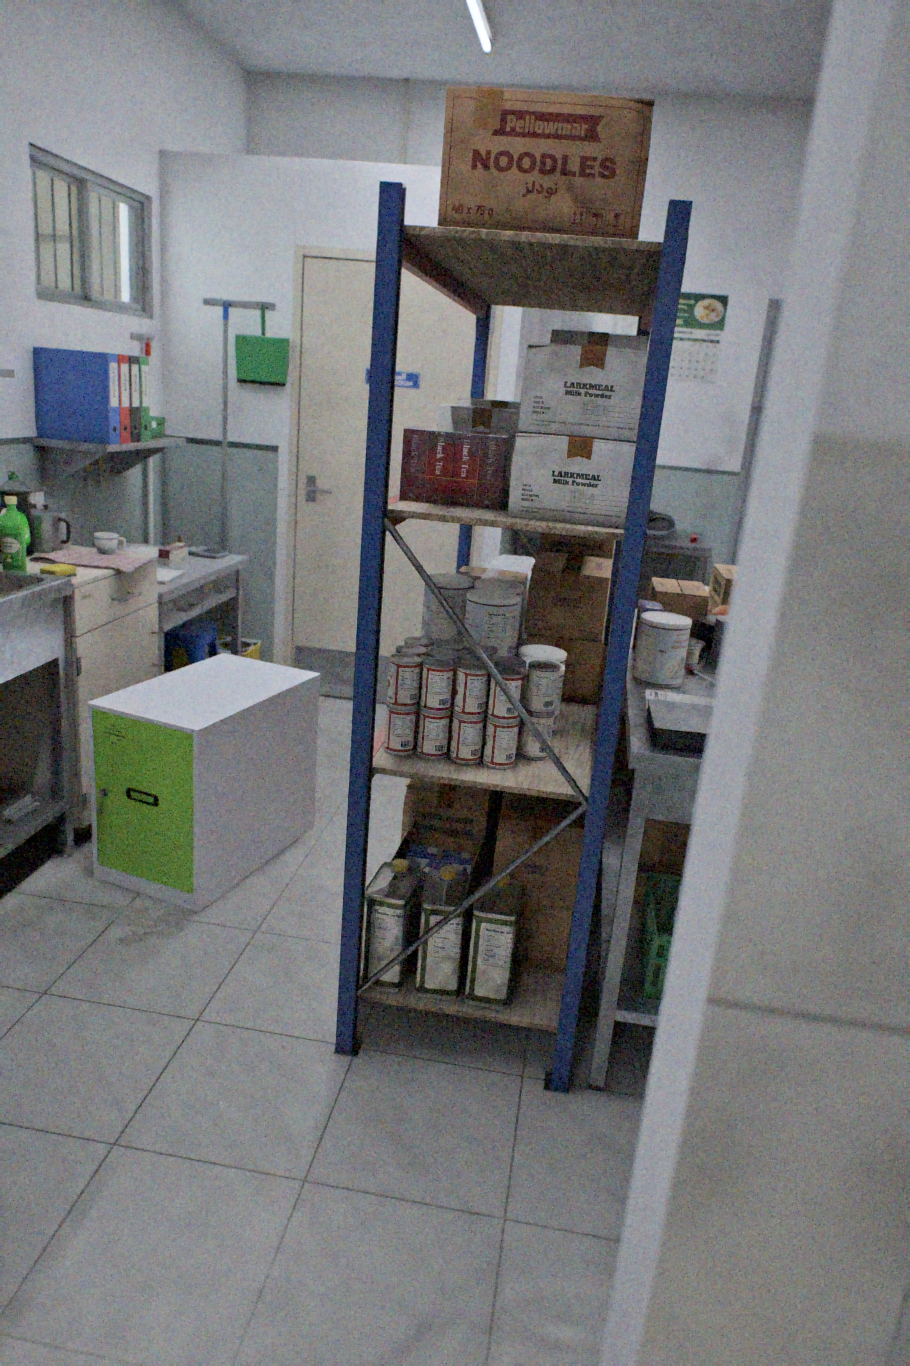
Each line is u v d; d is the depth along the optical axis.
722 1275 0.577
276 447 4.306
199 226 4.082
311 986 2.422
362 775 1.978
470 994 2.178
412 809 2.620
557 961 2.331
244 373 4.173
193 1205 1.759
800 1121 0.538
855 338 0.420
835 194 0.446
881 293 0.413
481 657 1.882
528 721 1.907
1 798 2.854
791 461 0.472
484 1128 2.005
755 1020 0.524
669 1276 0.583
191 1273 1.627
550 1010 2.188
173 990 2.359
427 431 1.957
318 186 3.966
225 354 4.158
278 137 4.868
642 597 5.266
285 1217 1.751
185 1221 1.725
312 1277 1.639
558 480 1.845
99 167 3.588
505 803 2.421
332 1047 2.208
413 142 4.782
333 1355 1.512
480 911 2.111
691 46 3.960
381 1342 1.539
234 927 2.648
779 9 3.526
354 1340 1.538
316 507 4.359
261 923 2.679
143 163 3.904
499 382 4.083
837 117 0.464
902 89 0.391
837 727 0.470
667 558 5.185
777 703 0.471
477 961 2.149
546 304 2.778
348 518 4.352
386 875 2.235
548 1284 1.665
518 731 2.154
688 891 0.638
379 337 1.722
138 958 2.473
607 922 2.468
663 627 2.281
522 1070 2.188
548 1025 2.138
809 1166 0.545
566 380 1.792
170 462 4.399
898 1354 0.564
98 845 2.793
